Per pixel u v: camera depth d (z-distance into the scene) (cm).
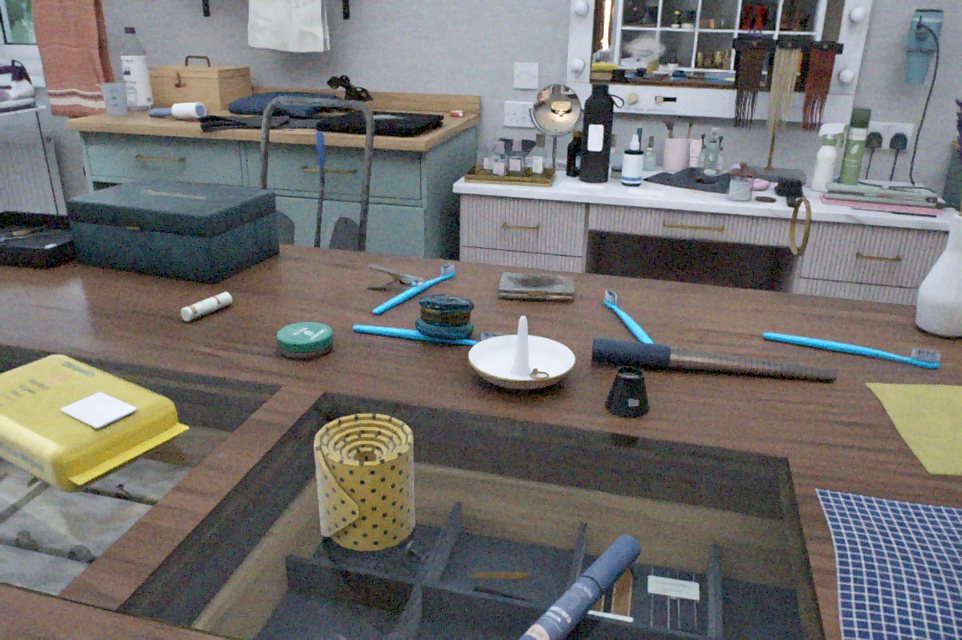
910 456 65.0
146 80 258.1
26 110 279.9
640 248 267.5
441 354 82.6
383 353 82.5
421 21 262.8
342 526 51.2
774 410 72.2
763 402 73.6
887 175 243.9
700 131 253.4
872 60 233.0
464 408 71.6
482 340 86.2
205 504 57.3
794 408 72.6
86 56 268.0
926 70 221.5
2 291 98.0
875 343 87.2
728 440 67.0
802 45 225.5
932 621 47.2
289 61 280.0
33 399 62.4
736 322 92.4
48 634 45.1
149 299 96.2
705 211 209.9
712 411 71.8
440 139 225.5
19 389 64.0
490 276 106.5
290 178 231.2
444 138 229.3
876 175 244.7
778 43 227.0
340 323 90.1
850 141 220.1
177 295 97.7
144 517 55.7
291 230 218.6
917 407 73.0
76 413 59.8
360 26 268.7
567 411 71.4
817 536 54.9
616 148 262.3
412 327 89.3
